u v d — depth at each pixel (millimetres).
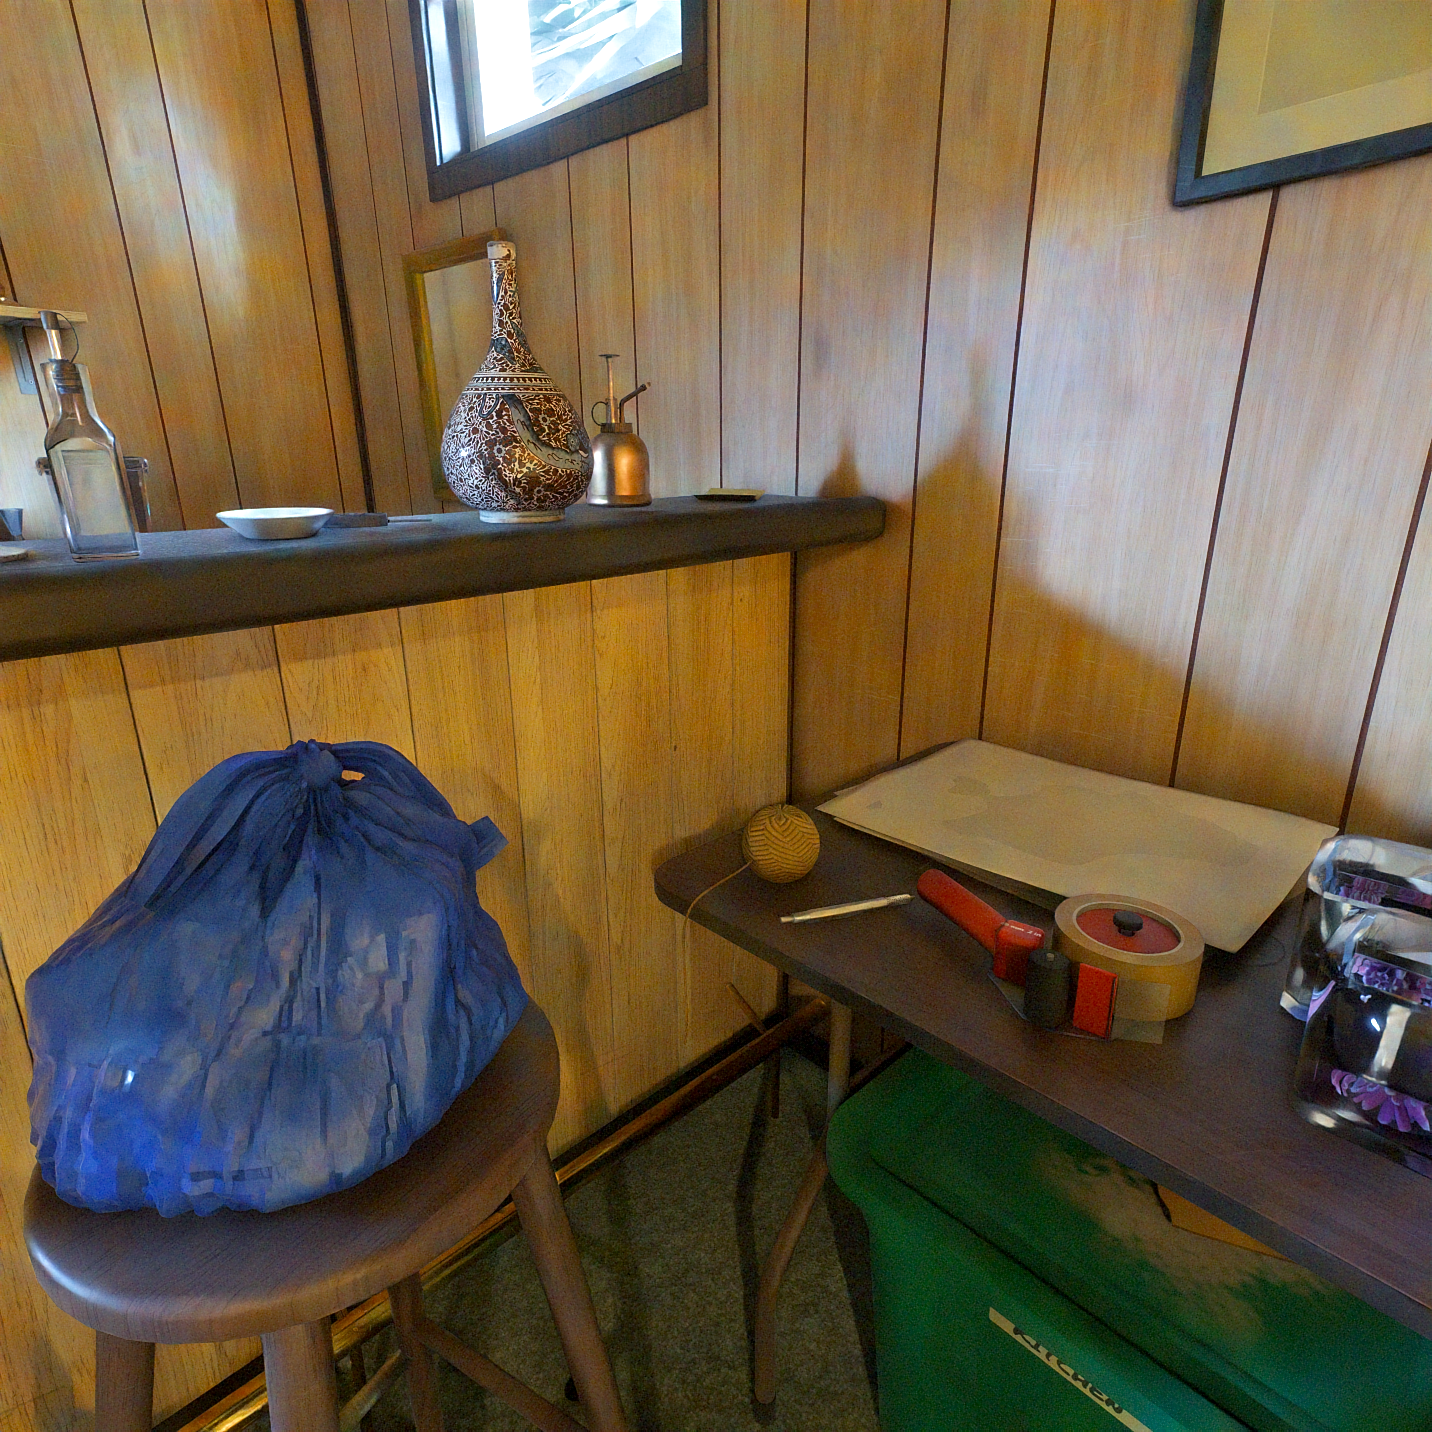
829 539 1256
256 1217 534
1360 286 903
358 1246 512
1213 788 1103
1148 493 1081
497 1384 885
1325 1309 838
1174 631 1094
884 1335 1033
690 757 1421
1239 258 968
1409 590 926
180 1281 495
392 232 2204
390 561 825
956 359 1219
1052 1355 837
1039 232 1108
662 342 1618
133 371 2185
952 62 1141
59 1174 508
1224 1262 878
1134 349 1059
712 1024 1611
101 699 854
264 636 940
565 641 1204
